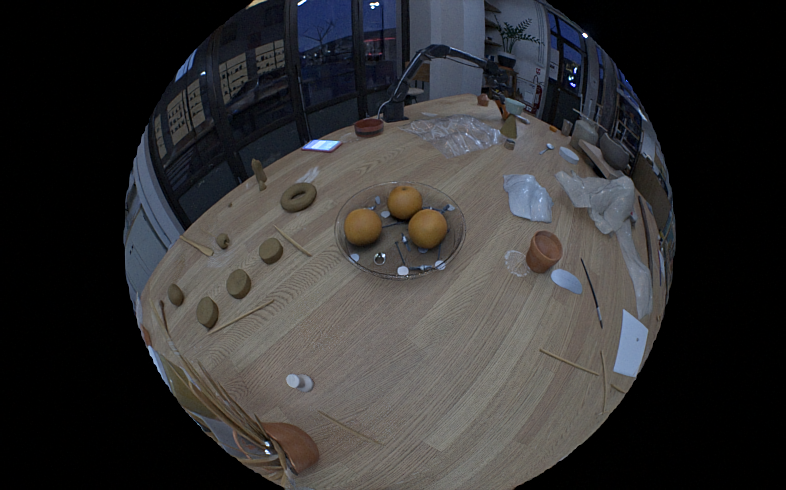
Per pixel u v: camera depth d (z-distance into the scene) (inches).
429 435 8.16
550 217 18.21
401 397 9.95
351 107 80.09
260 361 10.64
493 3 59.75
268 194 21.86
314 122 71.98
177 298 11.28
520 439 6.75
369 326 12.93
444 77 86.11
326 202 20.40
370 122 31.23
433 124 32.86
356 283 14.92
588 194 17.54
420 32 66.31
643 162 64.80
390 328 12.86
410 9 57.05
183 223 45.05
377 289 14.63
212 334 11.10
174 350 3.15
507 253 16.28
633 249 14.79
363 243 15.66
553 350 10.71
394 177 22.69
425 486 5.12
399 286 14.77
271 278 14.98
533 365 10.34
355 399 9.79
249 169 61.51
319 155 26.73
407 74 28.00
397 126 32.12
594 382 7.67
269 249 15.76
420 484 5.31
